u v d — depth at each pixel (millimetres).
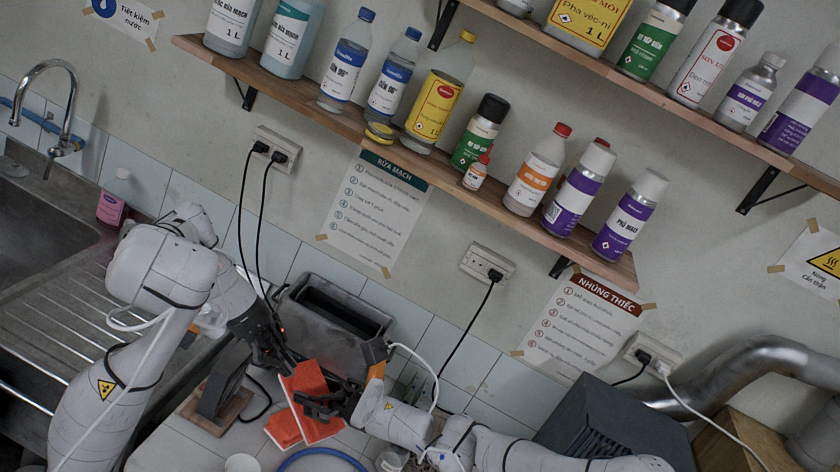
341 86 1276
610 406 1314
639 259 1412
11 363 1227
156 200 1682
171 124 1589
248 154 1450
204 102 1543
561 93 1326
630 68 1099
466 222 1484
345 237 1578
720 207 1328
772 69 1054
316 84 1432
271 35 1330
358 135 1263
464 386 1649
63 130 1560
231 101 1524
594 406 1286
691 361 1468
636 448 1216
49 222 1668
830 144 1233
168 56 1523
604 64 1108
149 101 1581
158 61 1535
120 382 694
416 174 1260
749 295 1379
